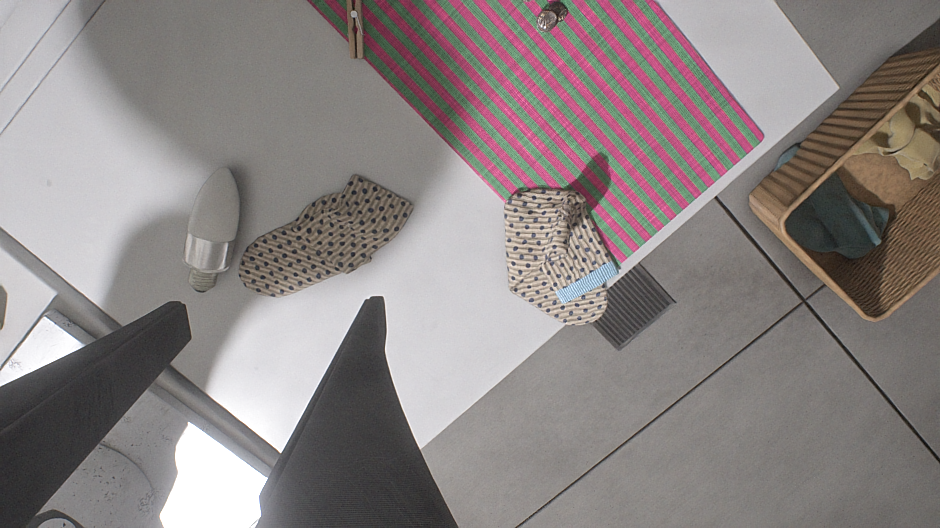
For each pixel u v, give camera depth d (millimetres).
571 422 1740
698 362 1688
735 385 1711
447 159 591
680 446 1769
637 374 1696
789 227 1522
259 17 550
